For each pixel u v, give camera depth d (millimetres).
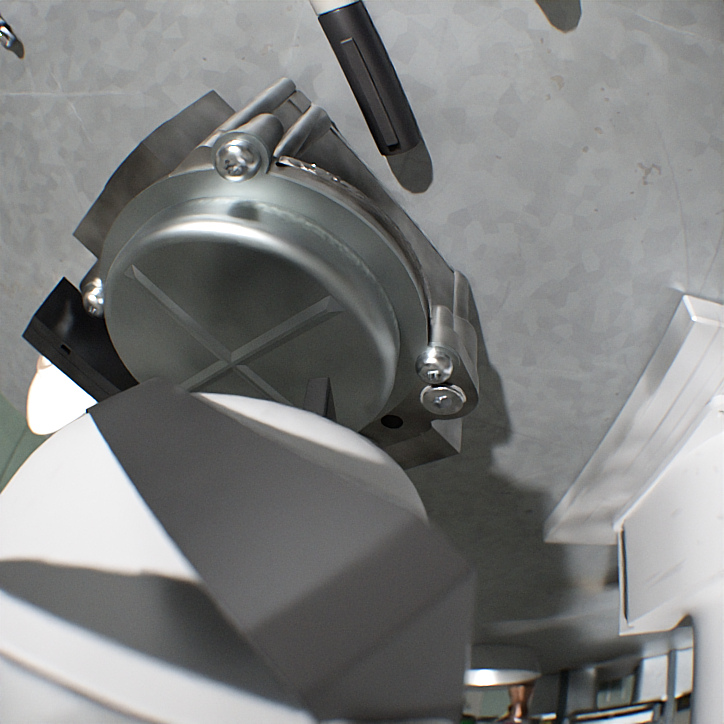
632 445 214
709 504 176
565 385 216
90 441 57
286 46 132
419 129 147
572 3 104
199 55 136
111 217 121
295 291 106
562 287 180
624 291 174
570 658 685
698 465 194
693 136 122
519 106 134
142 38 131
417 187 163
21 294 239
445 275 171
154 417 57
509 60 124
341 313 108
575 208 155
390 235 112
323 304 107
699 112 115
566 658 684
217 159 95
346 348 115
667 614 197
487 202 162
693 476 194
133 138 162
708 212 139
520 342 203
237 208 102
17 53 132
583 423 233
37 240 207
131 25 127
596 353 199
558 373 212
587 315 186
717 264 153
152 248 103
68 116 156
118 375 147
